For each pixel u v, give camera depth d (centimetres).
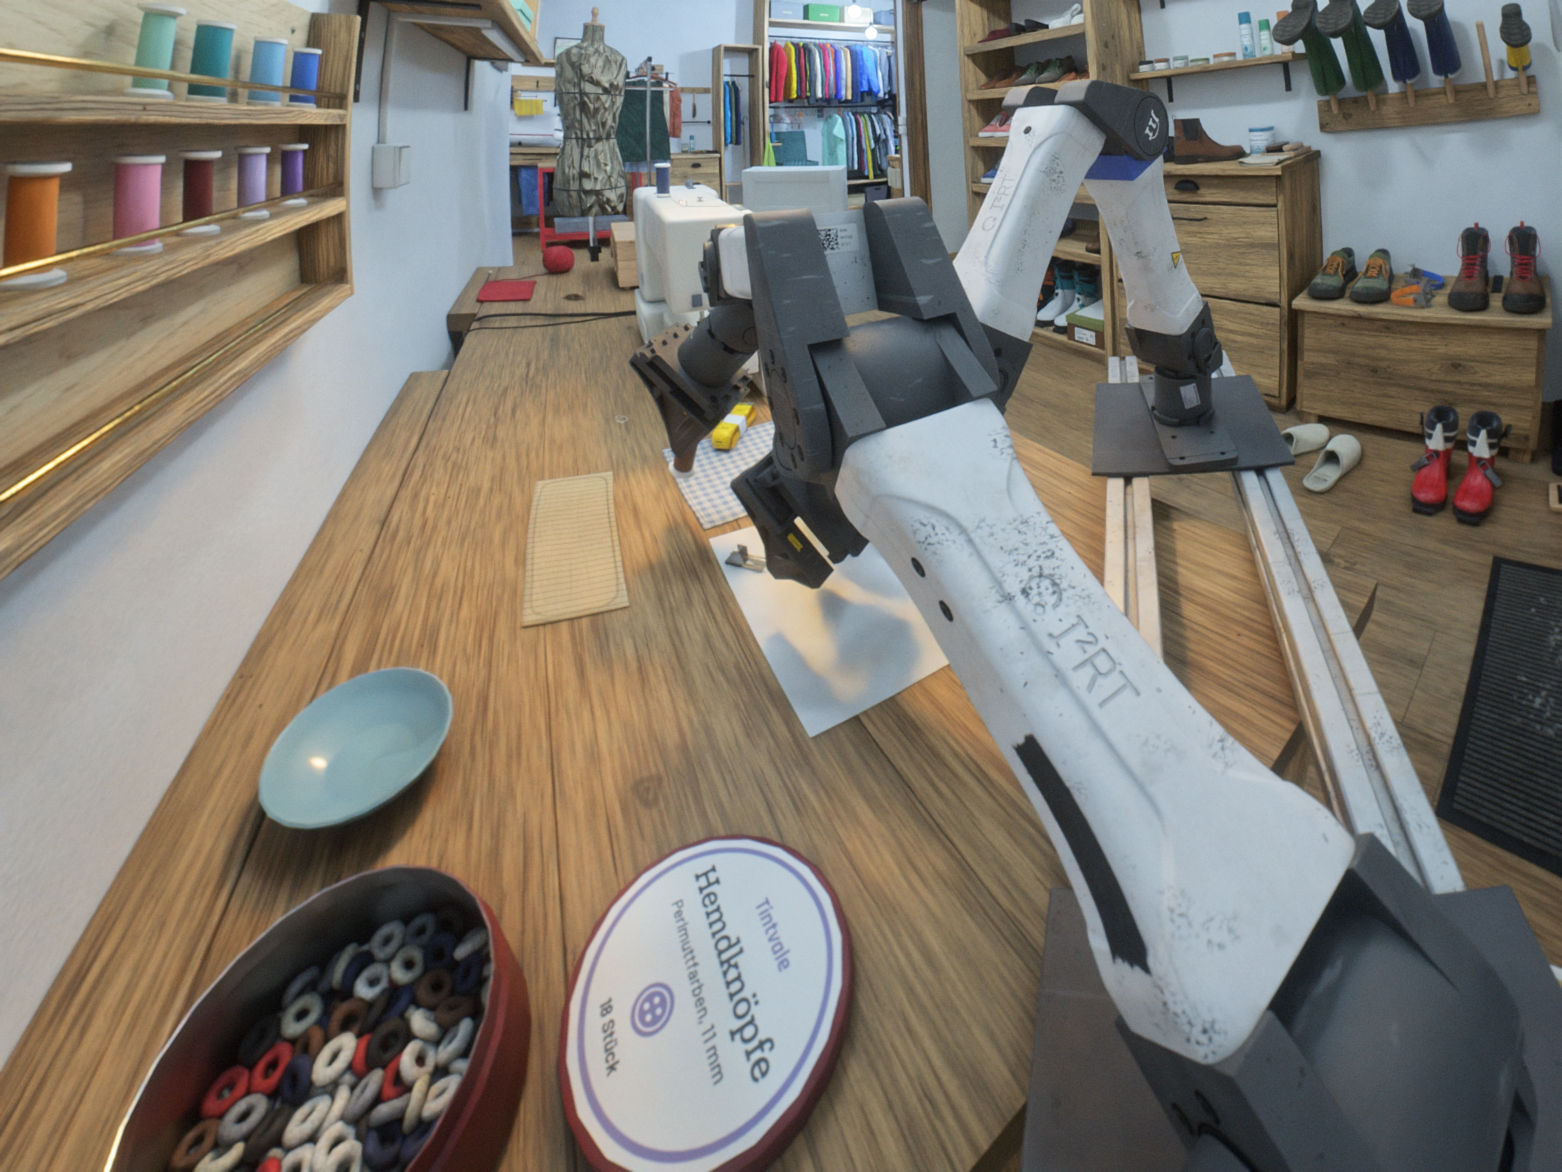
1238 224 167.2
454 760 10.4
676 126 522.8
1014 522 14.3
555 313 85.6
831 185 397.5
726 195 528.4
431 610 19.4
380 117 55.2
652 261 83.4
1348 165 171.6
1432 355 111.1
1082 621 11.1
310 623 14.2
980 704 10.0
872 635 26.2
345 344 37.1
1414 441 109.4
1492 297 111.1
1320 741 13.1
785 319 19.8
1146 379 58.6
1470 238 123.0
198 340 16.4
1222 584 28.6
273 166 28.5
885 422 18.4
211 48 19.4
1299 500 99.9
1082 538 36.9
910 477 15.4
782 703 19.6
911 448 16.5
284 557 17.2
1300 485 105.7
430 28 72.4
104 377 9.4
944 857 10.6
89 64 9.7
